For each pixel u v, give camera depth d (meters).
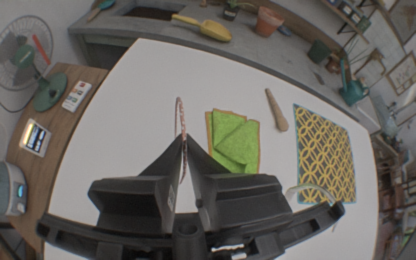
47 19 0.293
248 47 0.562
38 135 0.280
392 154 0.941
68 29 0.439
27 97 0.349
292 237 0.056
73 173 0.247
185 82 0.411
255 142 0.372
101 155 0.282
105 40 0.562
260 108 0.430
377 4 0.278
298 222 0.059
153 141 0.323
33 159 0.285
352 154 0.459
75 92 0.403
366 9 0.409
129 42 0.573
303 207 0.327
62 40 0.451
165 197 0.064
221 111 0.384
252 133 0.382
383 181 1.780
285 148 0.391
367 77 0.839
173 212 0.085
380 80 0.781
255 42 0.598
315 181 0.365
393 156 0.967
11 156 0.243
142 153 0.307
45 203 0.251
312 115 0.477
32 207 0.222
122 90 0.359
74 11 0.426
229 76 0.458
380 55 0.588
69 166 0.249
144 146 0.314
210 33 0.495
